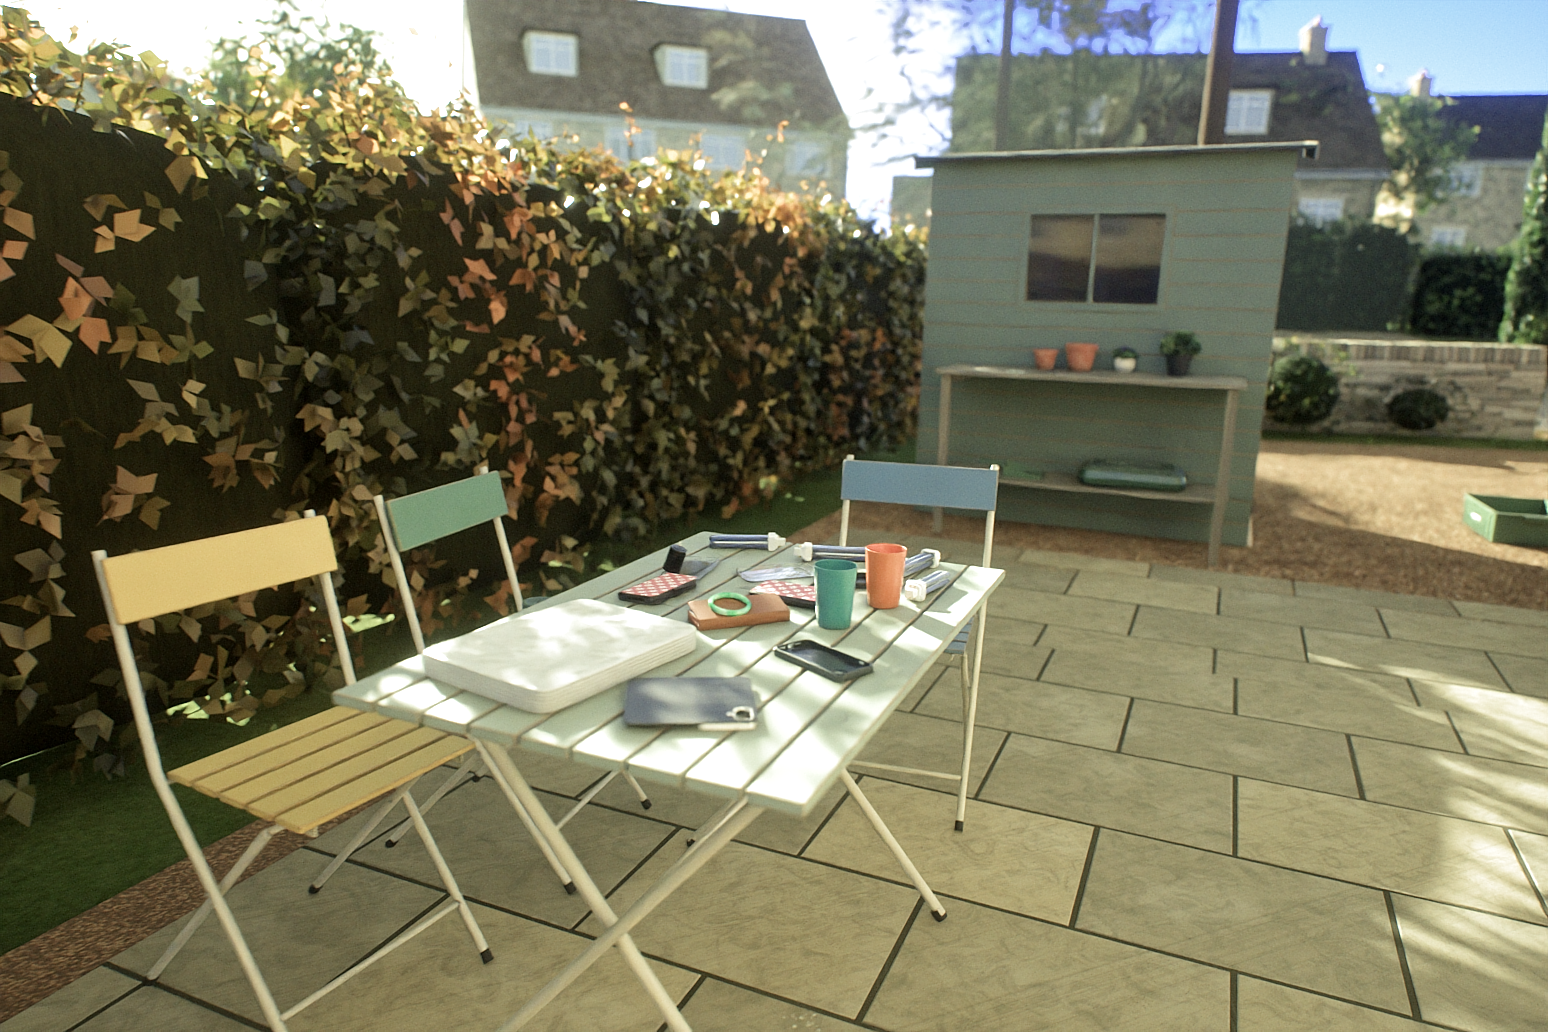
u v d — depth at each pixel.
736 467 5.883
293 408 3.102
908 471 2.766
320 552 1.996
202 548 1.805
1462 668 3.707
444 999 1.881
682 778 1.210
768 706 1.402
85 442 2.499
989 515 2.726
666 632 1.585
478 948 1.985
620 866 2.321
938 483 2.743
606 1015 1.849
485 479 2.480
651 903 1.421
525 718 1.347
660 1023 1.832
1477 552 5.442
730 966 1.989
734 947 2.046
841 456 7.194
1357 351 9.998
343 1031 1.797
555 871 2.295
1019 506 5.871
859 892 2.243
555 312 3.840
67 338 2.445
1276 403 9.555
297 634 3.394
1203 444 5.413
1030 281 6.800
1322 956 2.066
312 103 3.279
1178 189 5.237
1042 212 5.516
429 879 2.254
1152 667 3.640
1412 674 3.634
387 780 1.722
